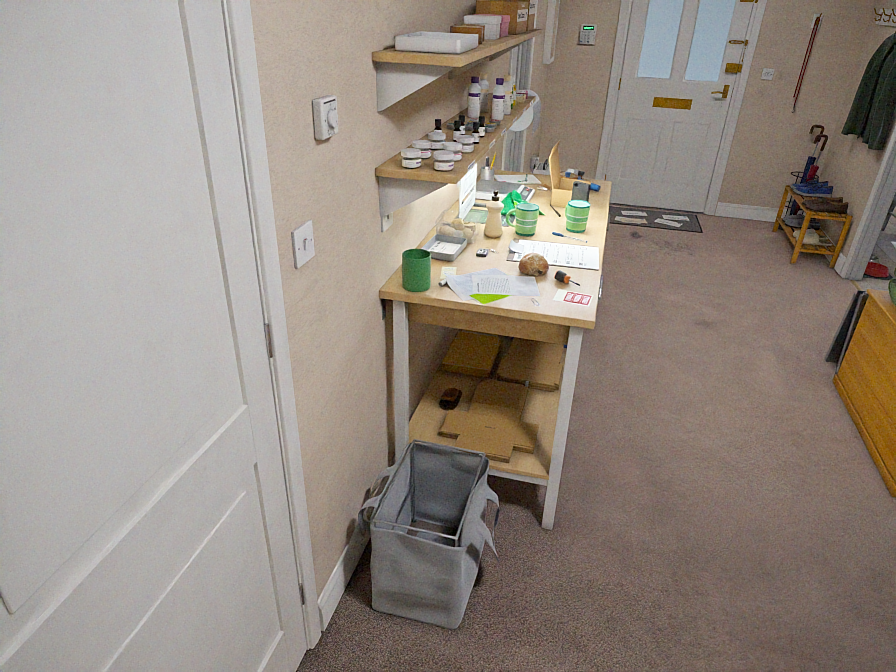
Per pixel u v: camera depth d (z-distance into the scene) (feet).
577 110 17.953
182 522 3.608
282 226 4.205
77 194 2.558
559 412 6.542
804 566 7.020
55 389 2.599
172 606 3.664
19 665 2.614
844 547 7.287
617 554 7.075
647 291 13.426
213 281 3.607
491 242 7.618
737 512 7.723
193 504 3.690
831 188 15.612
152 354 3.157
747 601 6.583
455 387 8.475
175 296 3.265
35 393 2.505
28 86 2.274
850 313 10.441
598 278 6.768
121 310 2.900
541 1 14.472
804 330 12.087
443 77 7.463
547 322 6.009
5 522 2.459
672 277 14.148
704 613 6.436
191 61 3.105
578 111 17.959
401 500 6.475
